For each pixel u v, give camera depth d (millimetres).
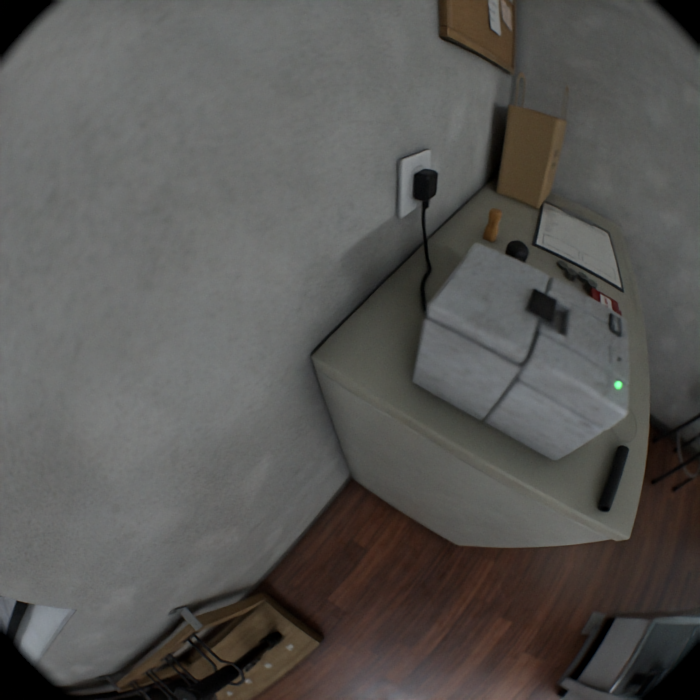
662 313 603
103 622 140
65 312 98
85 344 116
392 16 148
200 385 215
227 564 414
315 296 298
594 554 589
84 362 119
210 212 156
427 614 599
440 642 522
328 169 220
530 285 218
